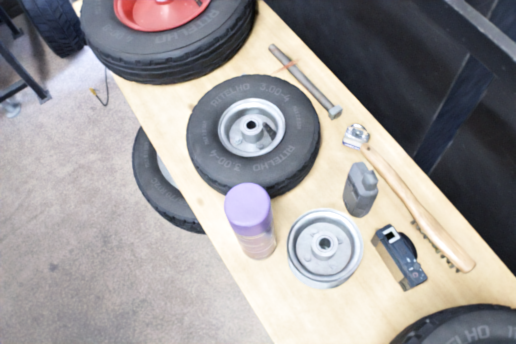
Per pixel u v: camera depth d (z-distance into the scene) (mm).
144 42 824
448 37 646
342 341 658
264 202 557
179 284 1338
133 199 1479
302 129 738
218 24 829
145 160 1309
